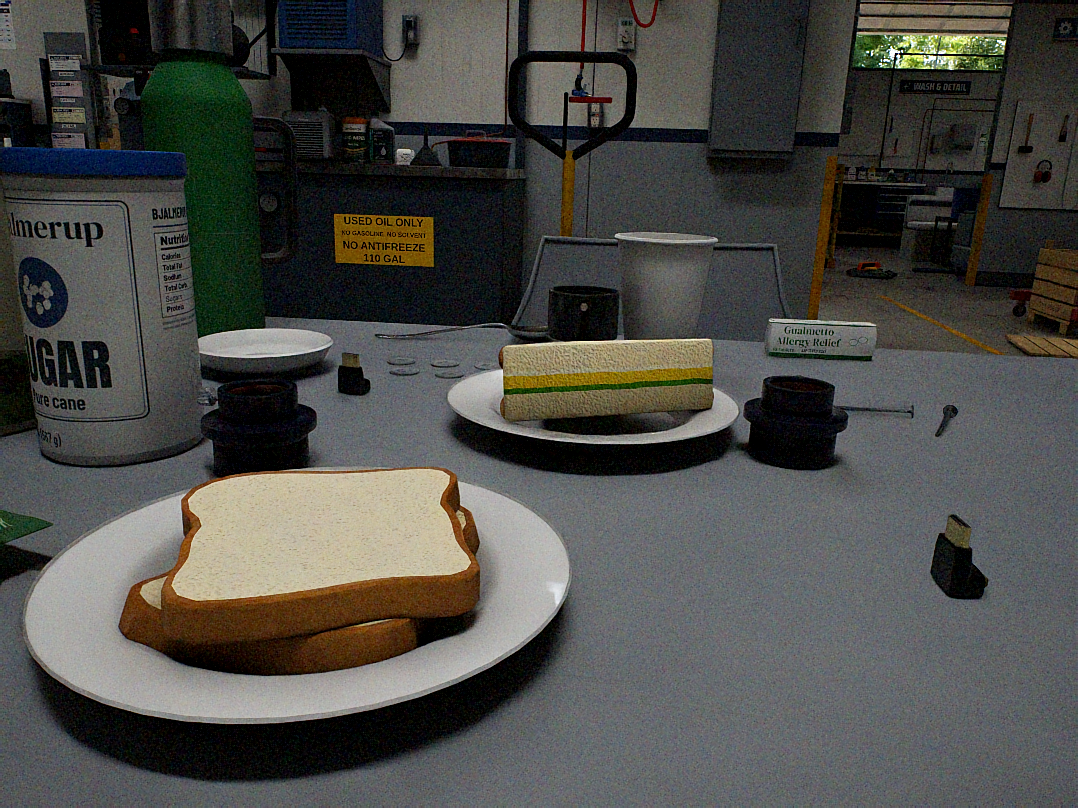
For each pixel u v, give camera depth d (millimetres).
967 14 13546
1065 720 255
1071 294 5078
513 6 3646
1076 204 6600
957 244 8179
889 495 435
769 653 287
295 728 241
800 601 323
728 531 385
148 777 220
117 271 416
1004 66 7049
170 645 252
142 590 264
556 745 237
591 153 3780
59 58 5168
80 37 5134
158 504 346
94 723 240
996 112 7155
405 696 223
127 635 254
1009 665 284
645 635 296
